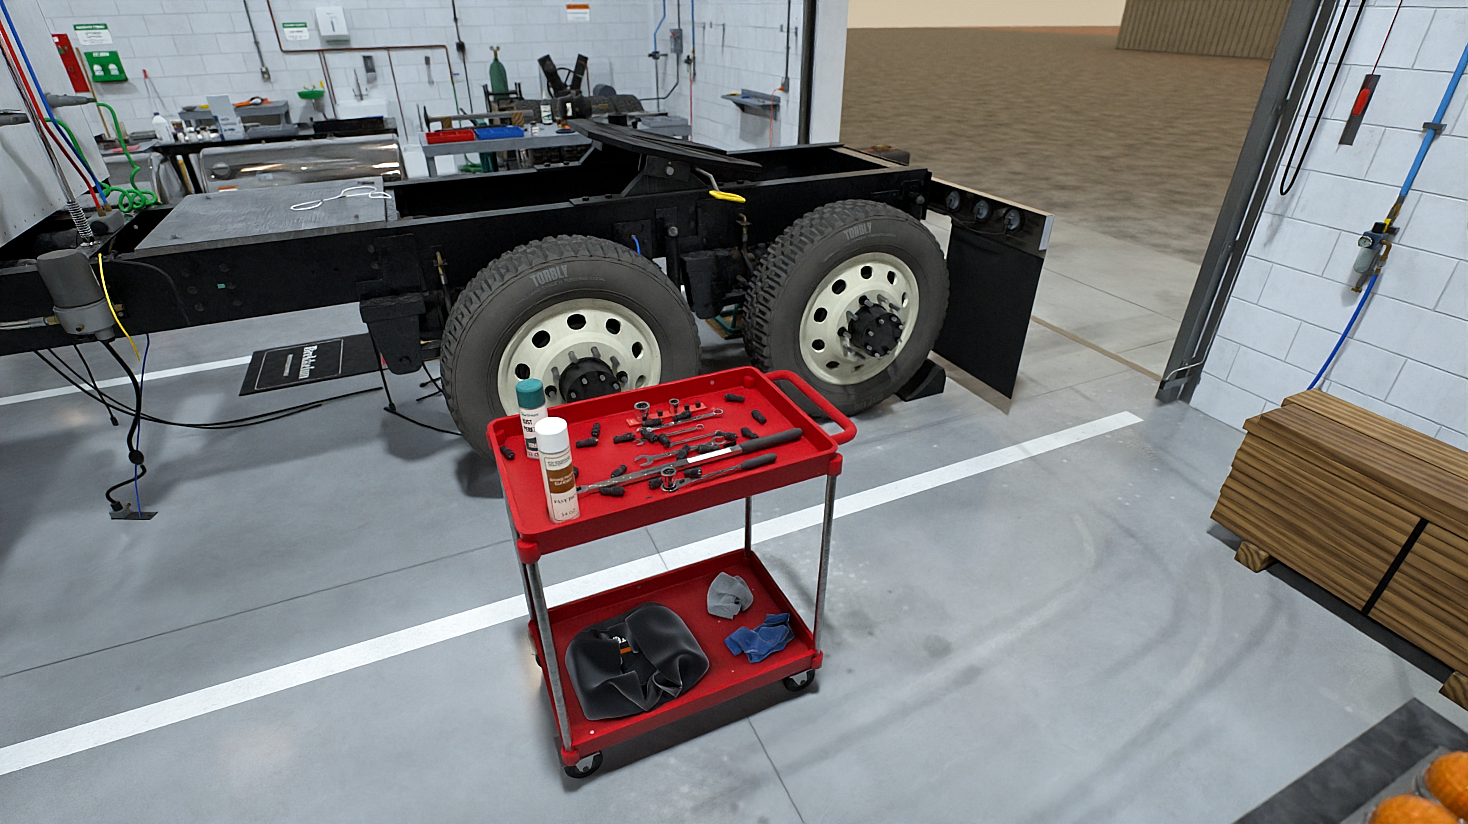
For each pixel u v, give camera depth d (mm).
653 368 2877
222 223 2564
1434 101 2445
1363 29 2585
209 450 3246
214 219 2615
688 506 1518
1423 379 2650
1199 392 3502
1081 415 3490
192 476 3065
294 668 2169
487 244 2772
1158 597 2415
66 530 2743
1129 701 2053
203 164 4780
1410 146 2536
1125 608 2372
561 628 2128
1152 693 2076
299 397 3687
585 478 1629
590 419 1855
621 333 2716
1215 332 3360
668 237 2991
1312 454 2267
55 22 6886
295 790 1826
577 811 1782
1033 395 3670
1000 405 3581
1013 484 2992
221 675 2144
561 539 1415
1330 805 880
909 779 1852
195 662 2186
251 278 2481
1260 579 2484
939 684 2114
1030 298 3144
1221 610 2359
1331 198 2804
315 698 2074
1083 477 3033
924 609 2378
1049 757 1902
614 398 1857
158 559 2599
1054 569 2541
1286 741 1931
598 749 1782
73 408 3596
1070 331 4383
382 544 2674
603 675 1935
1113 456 3173
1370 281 2671
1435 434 2651
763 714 2028
